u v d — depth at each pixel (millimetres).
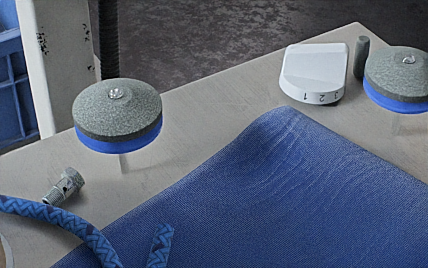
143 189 436
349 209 412
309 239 400
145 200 429
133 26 2122
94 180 441
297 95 489
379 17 2165
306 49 490
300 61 491
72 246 403
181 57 2008
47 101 643
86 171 447
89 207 425
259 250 394
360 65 510
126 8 2195
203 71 1961
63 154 458
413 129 476
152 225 407
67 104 656
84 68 644
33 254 398
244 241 399
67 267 385
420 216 403
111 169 448
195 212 415
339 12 2182
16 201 414
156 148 462
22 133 954
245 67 525
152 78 1938
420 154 458
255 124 459
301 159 439
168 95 502
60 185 423
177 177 444
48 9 590
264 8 2194
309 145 448
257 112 488
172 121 482
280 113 468
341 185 424
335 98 492
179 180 434
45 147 463
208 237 401
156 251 381
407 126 478
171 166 451
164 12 2177
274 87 508
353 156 445
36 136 984
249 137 453
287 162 438
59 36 610
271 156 442
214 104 495
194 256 391
